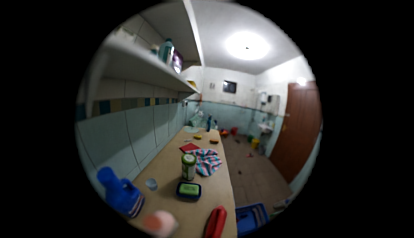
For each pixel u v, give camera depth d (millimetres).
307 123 557
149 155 428
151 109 423
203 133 990
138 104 313
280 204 301
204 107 3297
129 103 258
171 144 672
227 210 184
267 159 1535
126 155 249
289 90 1003
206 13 474
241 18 424
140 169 332
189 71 1022
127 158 252
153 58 117
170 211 171
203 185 325
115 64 79
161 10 93
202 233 92
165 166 419
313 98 382
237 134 3250
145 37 194
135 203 123
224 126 3380
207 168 437
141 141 358
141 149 356
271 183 818
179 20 175
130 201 108
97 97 110
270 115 1785
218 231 76
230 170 1339
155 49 180
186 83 367
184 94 776
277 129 1442
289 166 785
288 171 756
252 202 603
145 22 132
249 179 1057
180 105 919
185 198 245
